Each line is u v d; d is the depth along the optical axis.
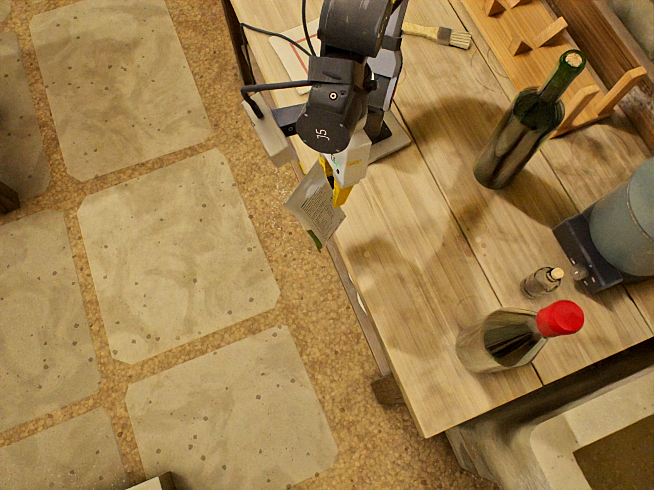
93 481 1.487
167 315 1.650
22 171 1.819
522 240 0.829
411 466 1.506
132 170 1.825
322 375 1.591
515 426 0.831
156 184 1.805
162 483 1.393
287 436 1.530
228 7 1.563
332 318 1.651
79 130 1.876
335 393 1.574
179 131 1.877
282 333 1.632
